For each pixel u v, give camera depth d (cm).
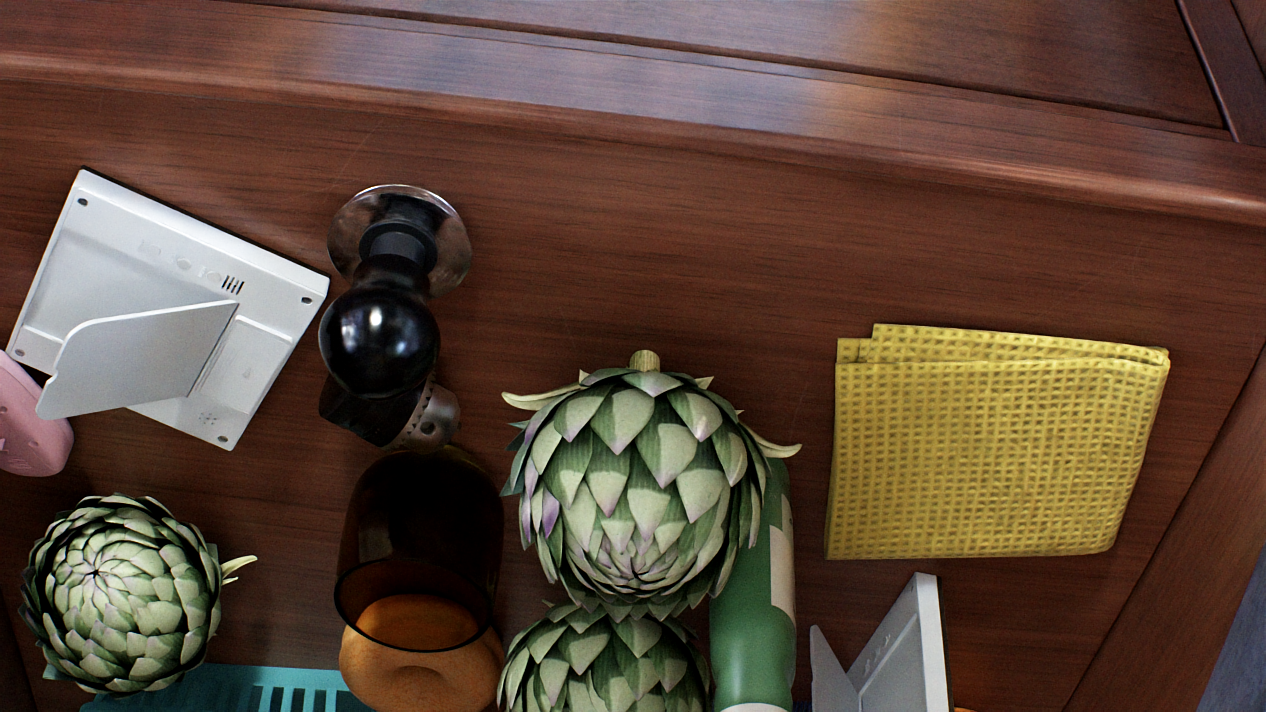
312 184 70.9
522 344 77.1
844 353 76.1
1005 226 70.7
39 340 76.3
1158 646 83.6
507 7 73.1
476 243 72.9
